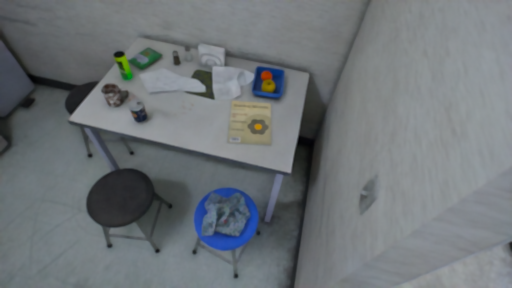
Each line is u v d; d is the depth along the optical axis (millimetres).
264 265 1776
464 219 439
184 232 1856
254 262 1782
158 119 1447
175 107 1503
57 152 2126
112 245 1775
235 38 1704
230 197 1468
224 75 1673
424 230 494
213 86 1608
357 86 1208
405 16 810
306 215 1786
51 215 1853
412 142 588
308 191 1947
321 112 2020
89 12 1794
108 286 1643
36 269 1665
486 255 1924
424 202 491
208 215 1416
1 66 2121
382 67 916
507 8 397
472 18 476
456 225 458
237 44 1734
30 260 1690
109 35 1904
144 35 1839
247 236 1423
